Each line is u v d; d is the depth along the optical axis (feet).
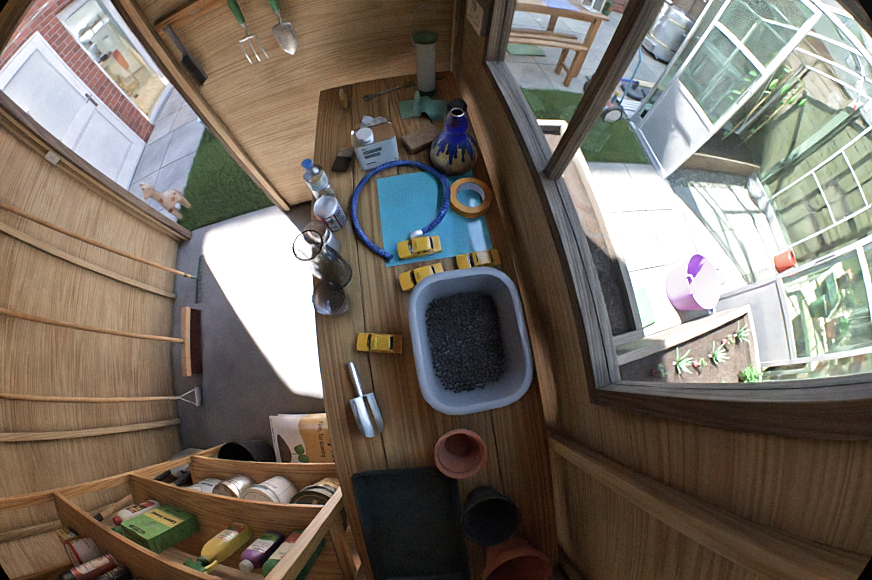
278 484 2.879
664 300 5.186
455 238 2.443
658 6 0.475
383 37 2.590
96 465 2.001
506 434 2.048
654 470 0.929
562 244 1.528
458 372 2.150
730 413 0.500
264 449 4.157
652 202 5.819
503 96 1.837
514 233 2.604
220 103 2.769
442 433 2.055
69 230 2.267
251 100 2.941
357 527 1.829
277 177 4.696
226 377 4.766
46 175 1.572
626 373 3.580
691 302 4.481
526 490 1.920
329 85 3.128
